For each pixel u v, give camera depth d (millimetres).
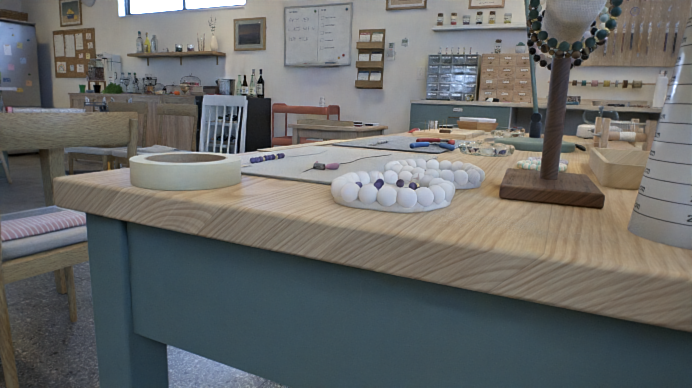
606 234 319
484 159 769
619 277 253
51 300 1882
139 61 5755
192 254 432
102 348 505
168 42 5499
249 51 5015
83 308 1825
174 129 5075
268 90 4985
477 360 326
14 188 4088
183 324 452
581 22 337
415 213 362
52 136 1138
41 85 6700
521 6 3785
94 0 5924
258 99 4764
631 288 251
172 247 442
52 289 1990
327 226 330
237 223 366
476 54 3836
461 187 479
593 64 3601
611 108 3172
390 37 4309
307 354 391
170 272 449
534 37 389
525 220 352
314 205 378
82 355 1491
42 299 1888
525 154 884
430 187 378
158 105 3661
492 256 282
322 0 4550
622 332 282
